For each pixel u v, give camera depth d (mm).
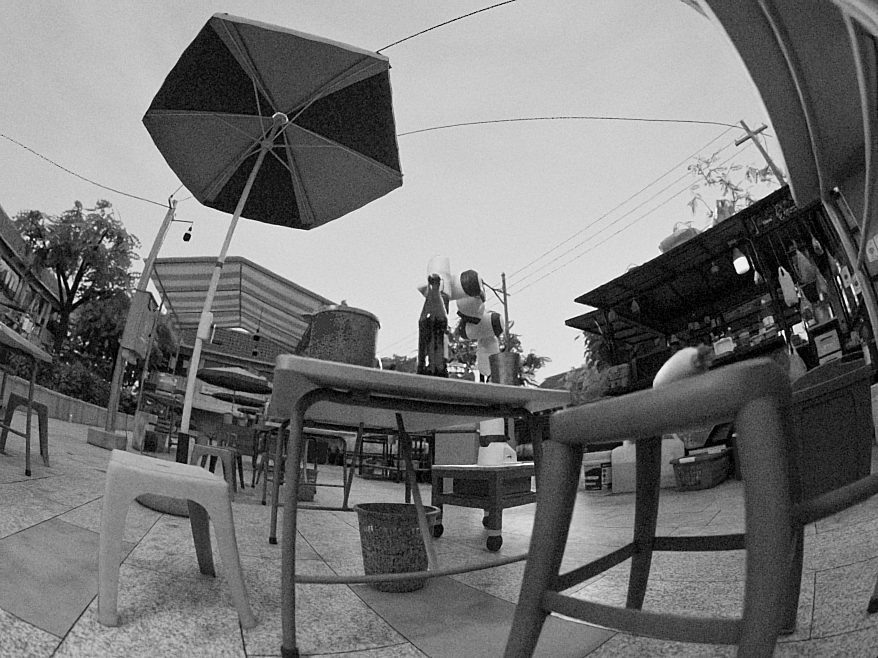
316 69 1662
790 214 1574
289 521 450
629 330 3947
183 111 1758
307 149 2386
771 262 2642
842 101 141
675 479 1823
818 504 155
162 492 418
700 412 241
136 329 2564
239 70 1603
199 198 2508
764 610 102
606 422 336
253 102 1929
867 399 403
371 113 1968
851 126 160
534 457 704
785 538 125
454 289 1261
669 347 2389
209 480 500
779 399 197
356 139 2233
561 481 374
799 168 283
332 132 2222
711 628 139
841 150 206
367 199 2669
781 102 208
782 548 122
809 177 287
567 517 363
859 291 1008
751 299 2889
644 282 2641
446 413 654
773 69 176
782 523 133
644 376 2557
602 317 3580
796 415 654
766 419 183
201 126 1948
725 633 124
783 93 195
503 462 1438
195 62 1386
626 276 2573
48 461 839
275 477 1087
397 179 2521
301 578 416
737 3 132
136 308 2615
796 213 1520
